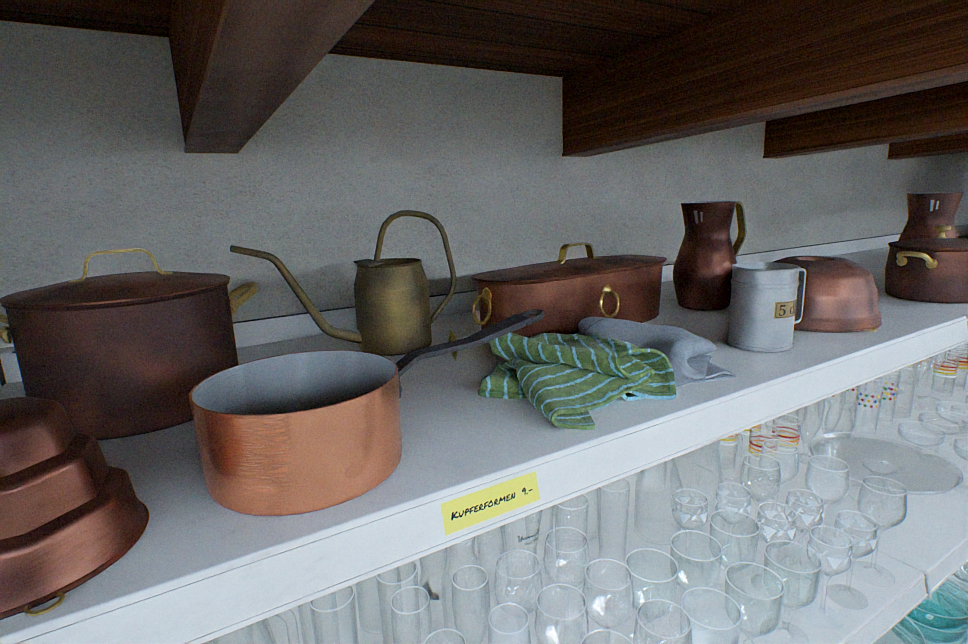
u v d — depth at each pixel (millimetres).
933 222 1131
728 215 969
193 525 385
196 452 498
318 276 955
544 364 618
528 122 1123
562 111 1161
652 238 1369
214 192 850
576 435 507
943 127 1187
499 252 1141
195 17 474
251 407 499
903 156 1860
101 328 505
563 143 1173
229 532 375
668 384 592
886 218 1973
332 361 524
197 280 586
